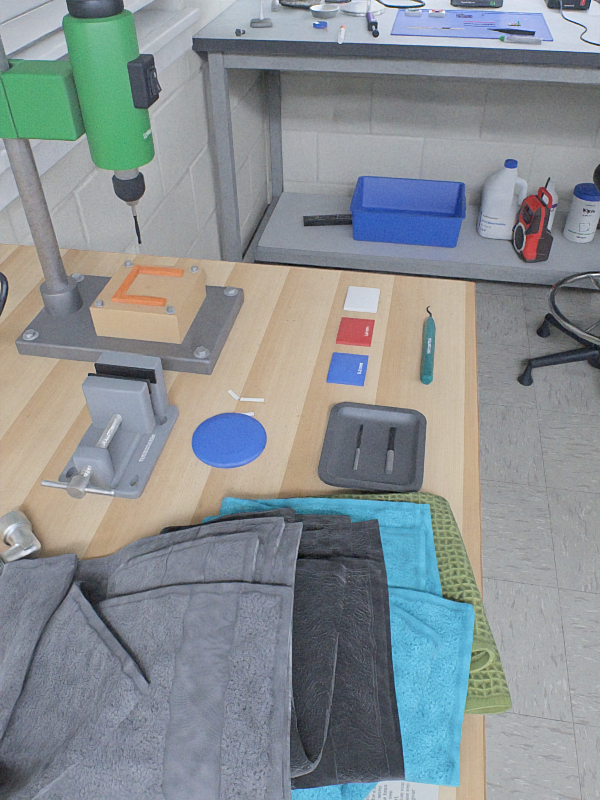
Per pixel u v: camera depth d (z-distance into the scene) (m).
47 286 0.765
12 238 1.026
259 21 1.741
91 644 0.428
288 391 0.701
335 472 0.610
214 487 0.603
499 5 1.885
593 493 1.698
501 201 2.245
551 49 1.552
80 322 0.767
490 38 1.627
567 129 2.351
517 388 2.010
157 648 0.408
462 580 0.491
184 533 0.501
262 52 1.667
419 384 0.707
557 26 1.723
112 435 0.604
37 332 0.751
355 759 0.381
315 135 2.533
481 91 2.321
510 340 2.192
